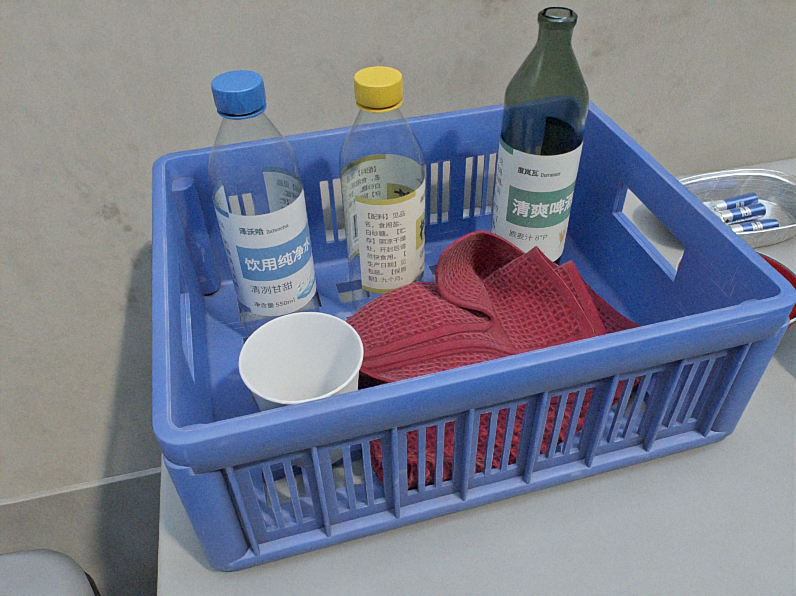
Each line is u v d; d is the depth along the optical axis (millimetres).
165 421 320
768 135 732
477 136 565
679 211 461
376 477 442
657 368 390
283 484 453
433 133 552
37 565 558
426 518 416
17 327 662
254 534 382
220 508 352
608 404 388
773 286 388
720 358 407
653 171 481
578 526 427
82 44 508
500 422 454
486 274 563
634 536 421
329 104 587
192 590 400
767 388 509
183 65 535
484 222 629
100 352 708
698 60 647
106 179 583
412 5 548
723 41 640
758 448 469
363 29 551
